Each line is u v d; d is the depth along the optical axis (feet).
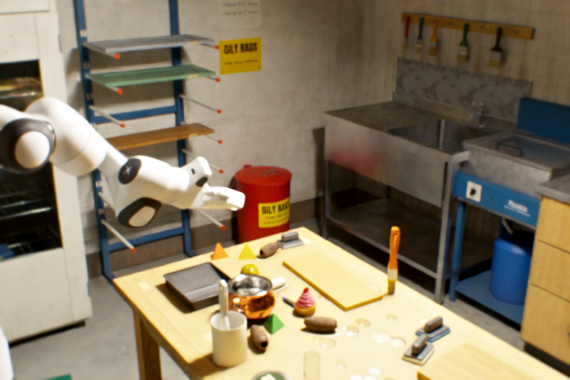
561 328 9.707
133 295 6.552
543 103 11.307
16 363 10.274
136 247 13.360
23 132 3.807
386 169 12.295
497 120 12.364
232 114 13.733
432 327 5.832
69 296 10.714
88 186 12.381
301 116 14.786
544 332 9.982
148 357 7.016
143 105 12.534
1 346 4.252
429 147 11.237
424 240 13.149
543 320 9.954
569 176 9.858
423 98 13.927
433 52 13.198
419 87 13.905
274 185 13.278
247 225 13.663
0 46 8.995
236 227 14.664
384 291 6.654
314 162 15.407
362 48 15.217
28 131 3.827
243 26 13.244
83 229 12.579
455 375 5.232
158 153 13.018
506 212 10.435
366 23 14.931
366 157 12.710
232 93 13.582
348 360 5.538
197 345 5.733
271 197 13.360
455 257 11.862
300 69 14.387
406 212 14.534
